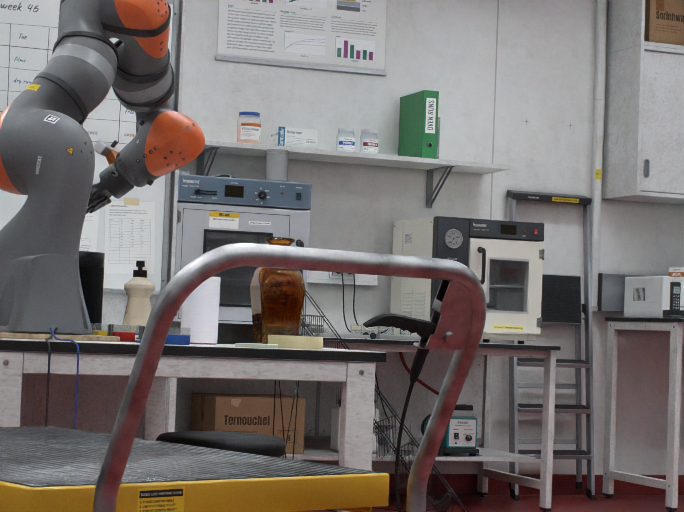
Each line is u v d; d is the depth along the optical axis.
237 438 4.133
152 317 1.395
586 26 8.136
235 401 6.822
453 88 7.857
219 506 1.632
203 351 3.009
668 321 7.503
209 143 7.083
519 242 7.290
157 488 1.581
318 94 7.601
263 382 7.384
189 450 1.979
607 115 8.124
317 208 7.583
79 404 4.556
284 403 6.919
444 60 7.844
